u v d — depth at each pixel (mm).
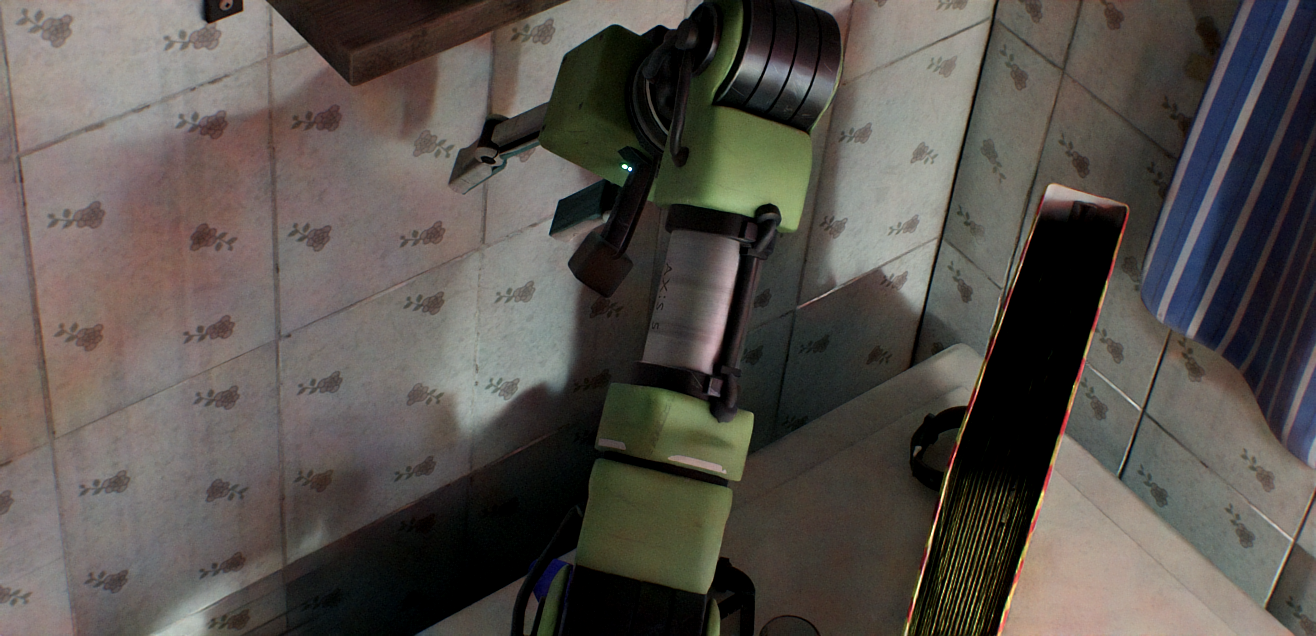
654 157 1270
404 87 1440
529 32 1482
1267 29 1547
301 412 1573
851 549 1678
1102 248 1516
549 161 1576
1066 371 1403
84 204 1331
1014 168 1864
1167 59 1684
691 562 1152
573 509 1182
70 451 1451
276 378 1536
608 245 1253
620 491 1154
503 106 1511
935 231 1964
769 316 1878
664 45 1199
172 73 1312
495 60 1478
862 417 1771
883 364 2049
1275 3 1532
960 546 1376
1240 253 1675
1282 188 1623
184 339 1454
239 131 1373
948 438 1761
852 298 1945
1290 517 1768
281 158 1410
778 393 1967
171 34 1294
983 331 1977
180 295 1427
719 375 1179
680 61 1204
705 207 1178
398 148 1471
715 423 1171
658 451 1157
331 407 1590
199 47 1313
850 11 1693
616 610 1129
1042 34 1778
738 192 1173
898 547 1683
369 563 1734
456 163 1425
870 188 1856
